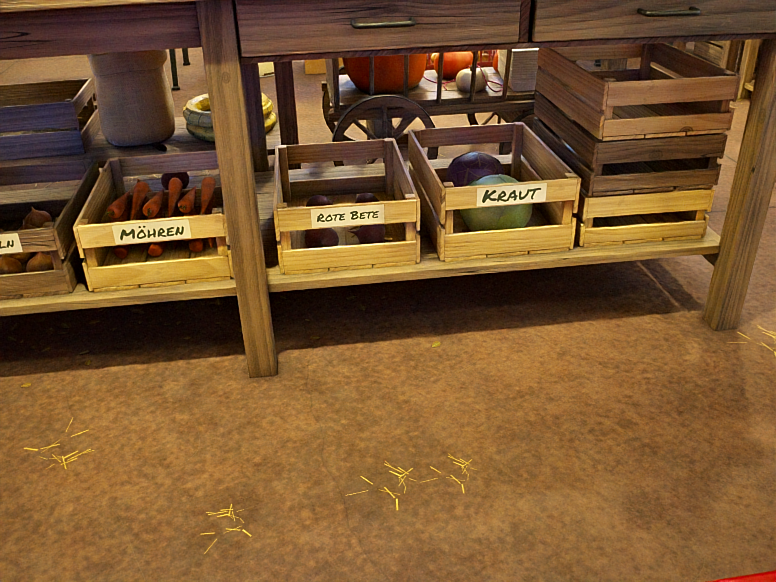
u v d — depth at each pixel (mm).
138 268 1500
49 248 1452
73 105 2234
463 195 1521
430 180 1618
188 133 2471
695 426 1414
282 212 1486
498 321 1754
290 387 1549
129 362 1639
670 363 1593
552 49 1720
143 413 1484
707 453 1349
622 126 1503
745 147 1513
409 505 1258
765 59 1419
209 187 1666
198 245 1633
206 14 1203
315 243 1579
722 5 1313
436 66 2531
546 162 1719
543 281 1915
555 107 1737
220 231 1488
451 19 1261
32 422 1465
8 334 1748
